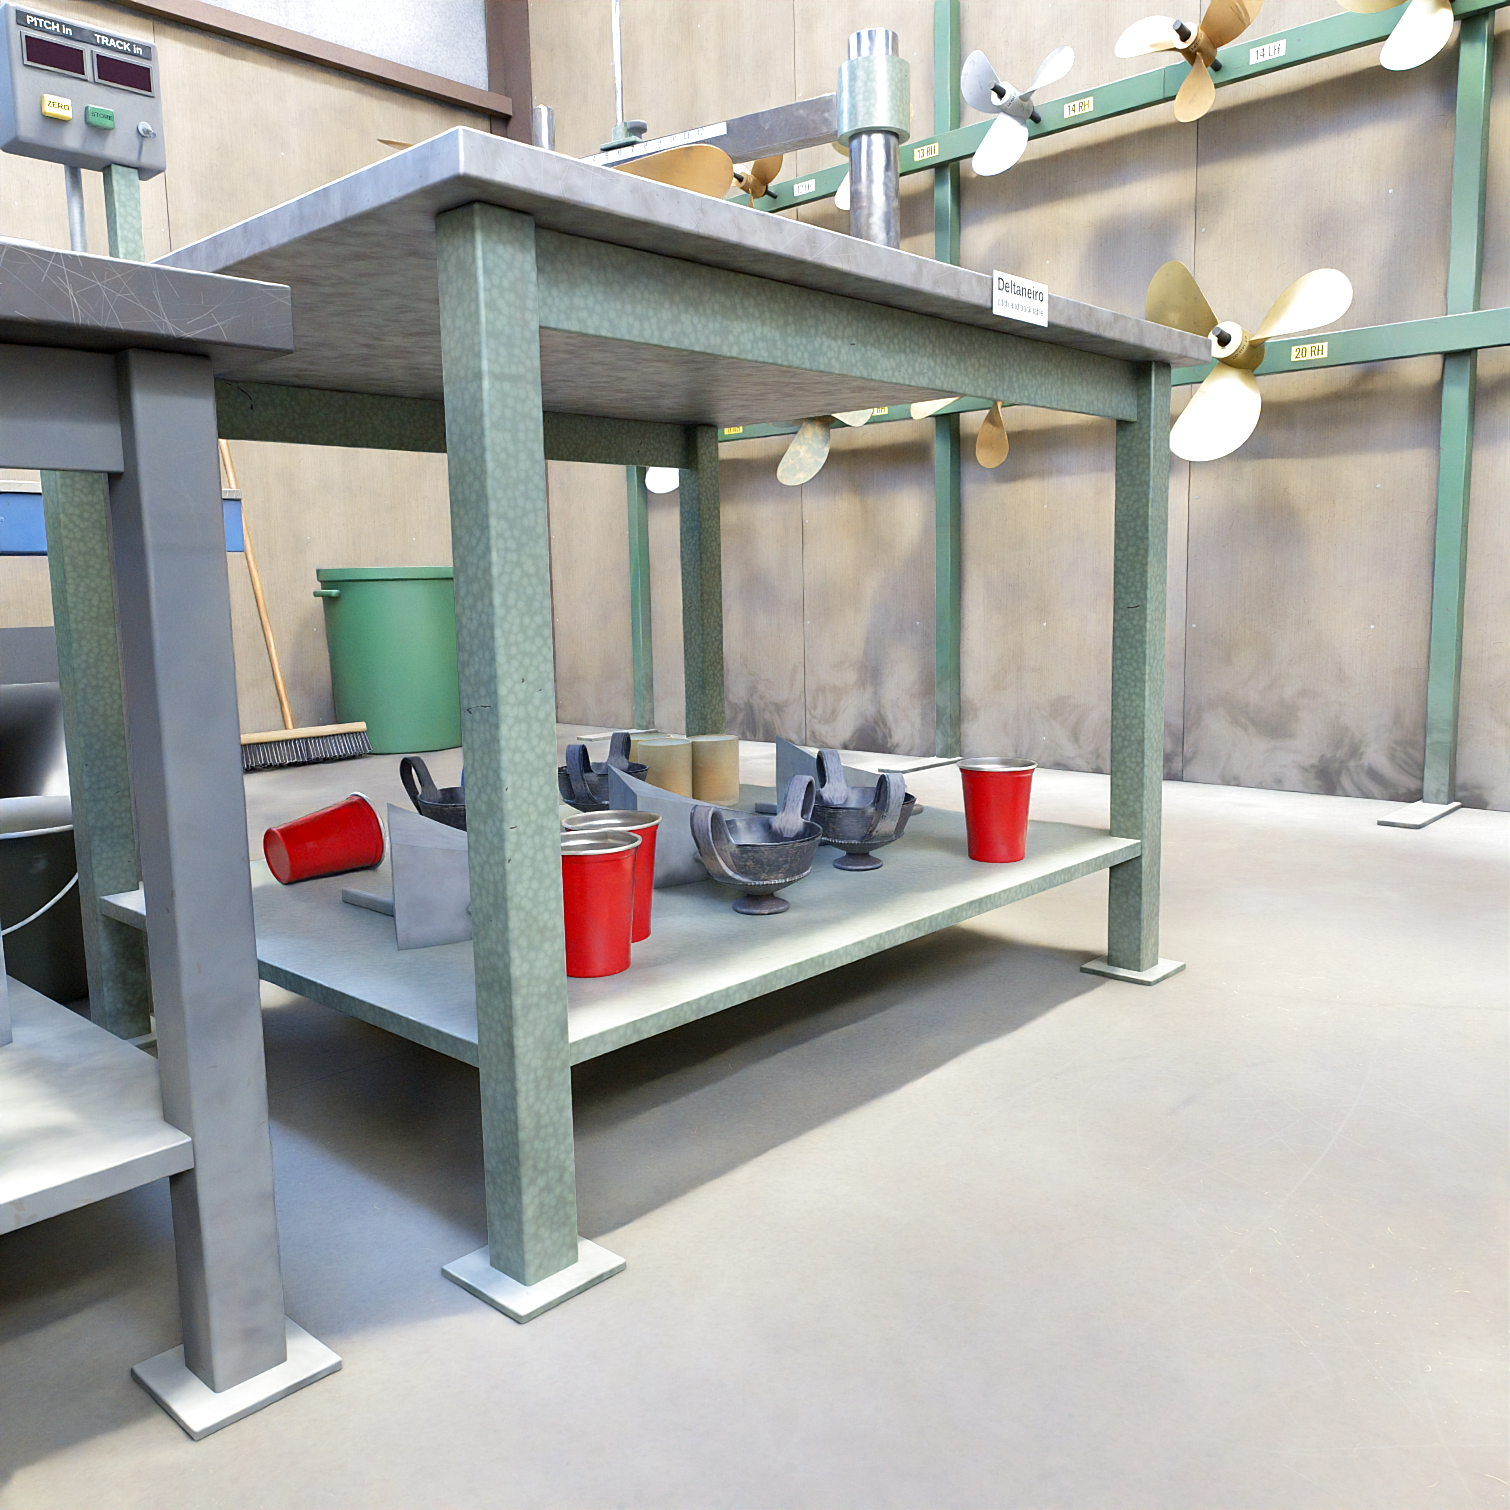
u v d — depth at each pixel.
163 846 0.785
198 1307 0.830
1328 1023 1.474
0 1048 0.974
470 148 0.795
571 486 4.627
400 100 4.427
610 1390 0.834
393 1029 1.043
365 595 3.941
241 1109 0.823
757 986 1.112
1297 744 2.975
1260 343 2.722
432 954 1.197
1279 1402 0.807
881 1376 0.842
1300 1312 0.904
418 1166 1.163
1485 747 2.710
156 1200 1.109
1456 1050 1.383
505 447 0.873
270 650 3.826
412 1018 1.022
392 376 1.542
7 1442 0.796
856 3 3.568
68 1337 0.907
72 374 0.737
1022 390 1.379
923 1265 0.977
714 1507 0.727
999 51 3.290
